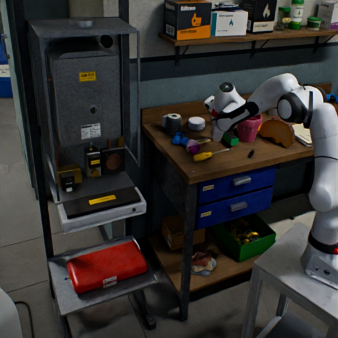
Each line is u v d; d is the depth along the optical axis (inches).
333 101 106.69
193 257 91.03
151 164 91.31
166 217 99.52
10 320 44.25
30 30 62.17
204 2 75.98
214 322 86.61
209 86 92.62
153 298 91.50
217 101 72.16
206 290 94.38
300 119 56.44
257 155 77.50
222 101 71.44
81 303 73.99
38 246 104.55
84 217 65.53
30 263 99.10
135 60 81.55
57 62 58.60
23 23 62.62
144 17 78.65
